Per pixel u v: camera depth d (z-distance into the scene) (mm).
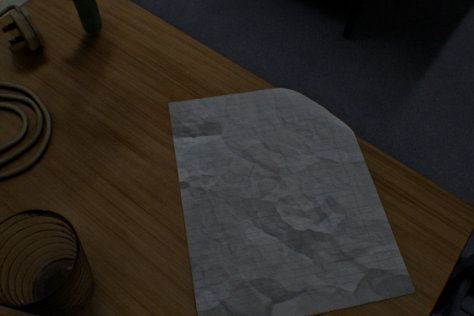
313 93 1736
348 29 1855
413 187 503
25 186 487
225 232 466
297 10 1984
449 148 1623
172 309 424
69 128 529
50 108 543
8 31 610
